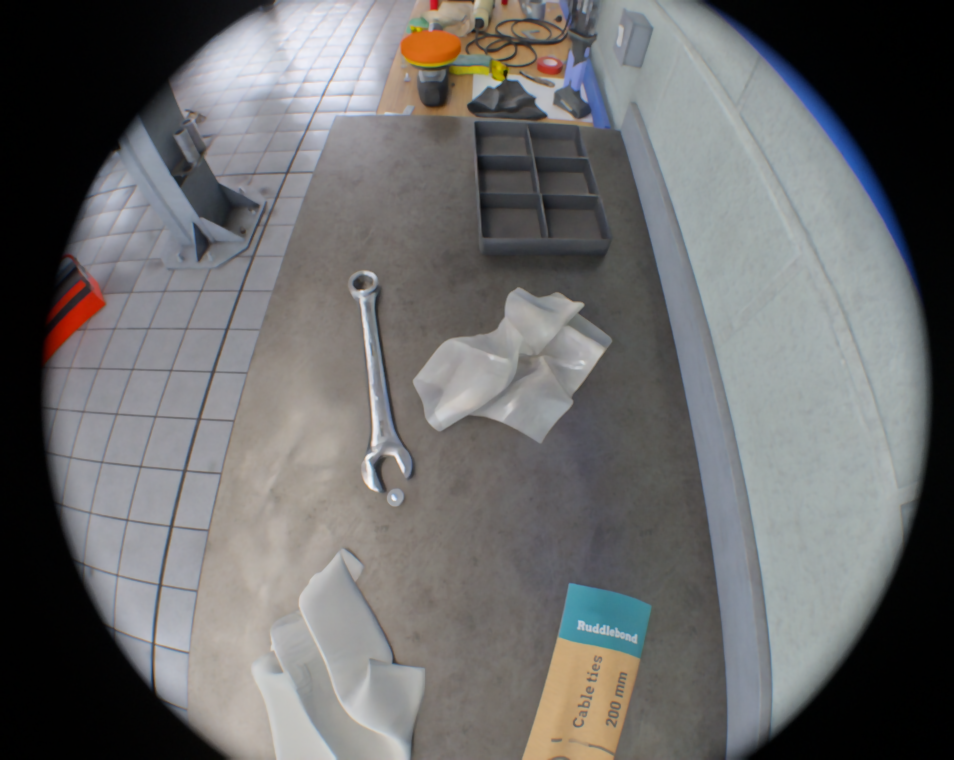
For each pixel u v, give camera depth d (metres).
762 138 0.367
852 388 0.275
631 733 0.349
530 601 0.399
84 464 1.261
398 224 0.601
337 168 0.651
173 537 1.196
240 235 1.718
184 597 1.124
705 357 0.463
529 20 1.117
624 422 0.487
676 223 0.555
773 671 0.322
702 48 0.455
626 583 0.410
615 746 0.325
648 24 0.596
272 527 0.412
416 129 0.707
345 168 0.652
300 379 0.486
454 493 0.440
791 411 0.341
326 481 0.437
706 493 0.448
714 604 0.403
